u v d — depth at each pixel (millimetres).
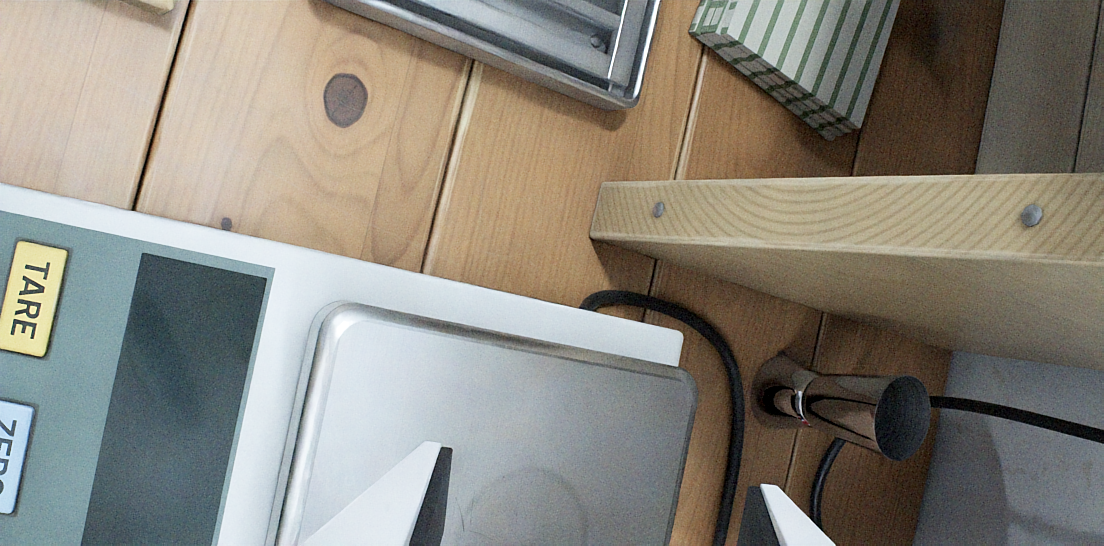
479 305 404
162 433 353
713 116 547
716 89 547
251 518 361
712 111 546
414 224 461
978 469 633
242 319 360
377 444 360
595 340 433
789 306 582
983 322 480
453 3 445
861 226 371
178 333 355
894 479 637
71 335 348
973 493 631
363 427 358
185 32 407
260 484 362
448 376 374
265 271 362
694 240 444
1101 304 357
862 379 520
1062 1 635
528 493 393
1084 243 299
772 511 159
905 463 642
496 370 384
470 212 475
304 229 435
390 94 452
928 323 535
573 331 427
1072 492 580
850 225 375
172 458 354
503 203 484
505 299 410
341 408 353
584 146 505
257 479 362
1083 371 592
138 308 353
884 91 615
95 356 350
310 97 434
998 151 650
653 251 502
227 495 358
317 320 358
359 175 447
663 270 534
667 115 531
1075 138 607
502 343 385
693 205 449
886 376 512
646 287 529
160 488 353
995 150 652
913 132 630
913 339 639
